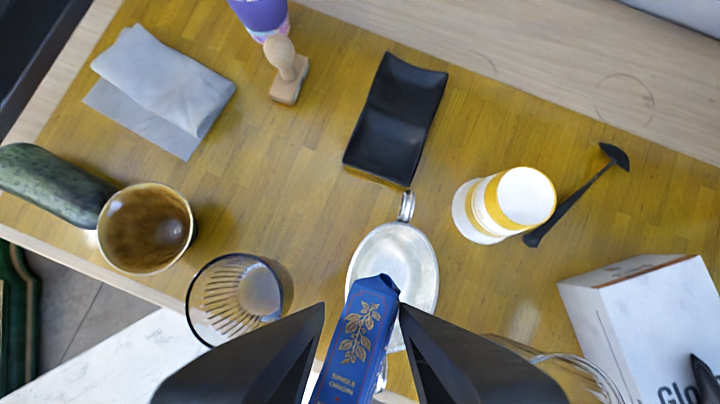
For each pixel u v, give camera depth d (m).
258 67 0.379
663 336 0.281
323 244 0.347
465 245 0.352
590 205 0.364
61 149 0.354
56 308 1.167
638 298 0.286
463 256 0.349
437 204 0.358
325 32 0.389
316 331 0.123
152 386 0.379
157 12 0.386
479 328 0.337
